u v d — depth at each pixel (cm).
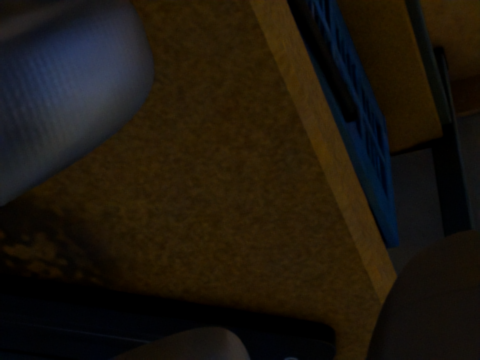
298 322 37.0
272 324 36.6
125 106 13.4
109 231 33.5
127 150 30.6
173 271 35.1
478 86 144.0
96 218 33.0
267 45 27.4
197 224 33.2
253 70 28.1
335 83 96.1
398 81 123.9
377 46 119.8
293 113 29.3
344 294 36.0
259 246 34.0
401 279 10.3
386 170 118.9
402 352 8.9
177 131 29.9
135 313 35.5
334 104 98.1
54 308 35.3
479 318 8.9
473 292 9.3
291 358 37.5
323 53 92.6
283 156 30.7
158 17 26.7
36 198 32.3
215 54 27.7
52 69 12.4
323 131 30.9
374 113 122.6
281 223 33.1
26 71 12.2
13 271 35.2
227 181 31.6
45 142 12.5
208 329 16.0
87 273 35.2
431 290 9.6
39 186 31.9
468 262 9.9
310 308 36.7
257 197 32.1
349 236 33.5
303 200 32.2
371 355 9.3
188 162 30.9
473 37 140.5
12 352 38.2
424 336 8.9
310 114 29.7
